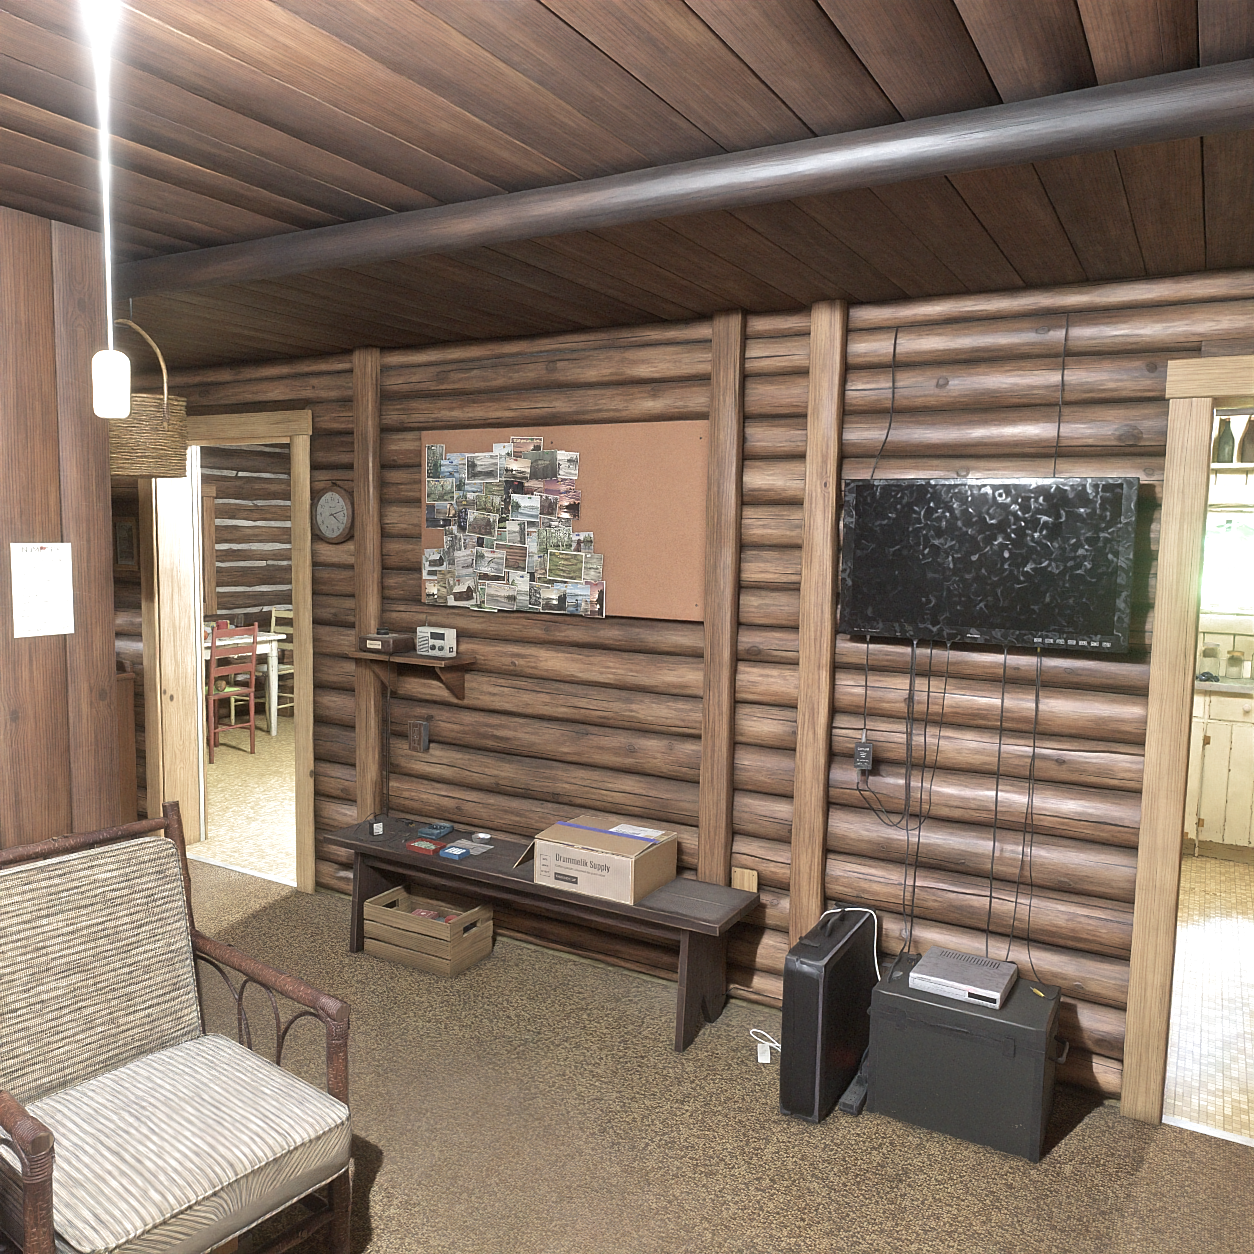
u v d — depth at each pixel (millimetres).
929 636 2881
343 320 3442
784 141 1785
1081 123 1522
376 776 4076
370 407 3922
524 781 3764
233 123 1752
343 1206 2108
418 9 1351
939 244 2401
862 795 3061
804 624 3106
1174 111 1463
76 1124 1931
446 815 3977
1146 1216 2373
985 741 2935
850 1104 2765
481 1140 2618
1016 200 2077
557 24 1385
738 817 3337
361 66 1523
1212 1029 3284
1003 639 2782
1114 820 2770
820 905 3166
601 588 3505
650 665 3473
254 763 6639
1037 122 1549
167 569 4752
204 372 4489
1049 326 2764
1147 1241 2289
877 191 2037
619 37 1419
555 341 3562
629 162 1903
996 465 2870
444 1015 3281
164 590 4746
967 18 1348
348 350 4040
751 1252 2231
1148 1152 2620
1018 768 2895
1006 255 2488
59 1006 2121
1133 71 1491
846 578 2989
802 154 1734
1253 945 3969
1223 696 4938
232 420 4352
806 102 1621
